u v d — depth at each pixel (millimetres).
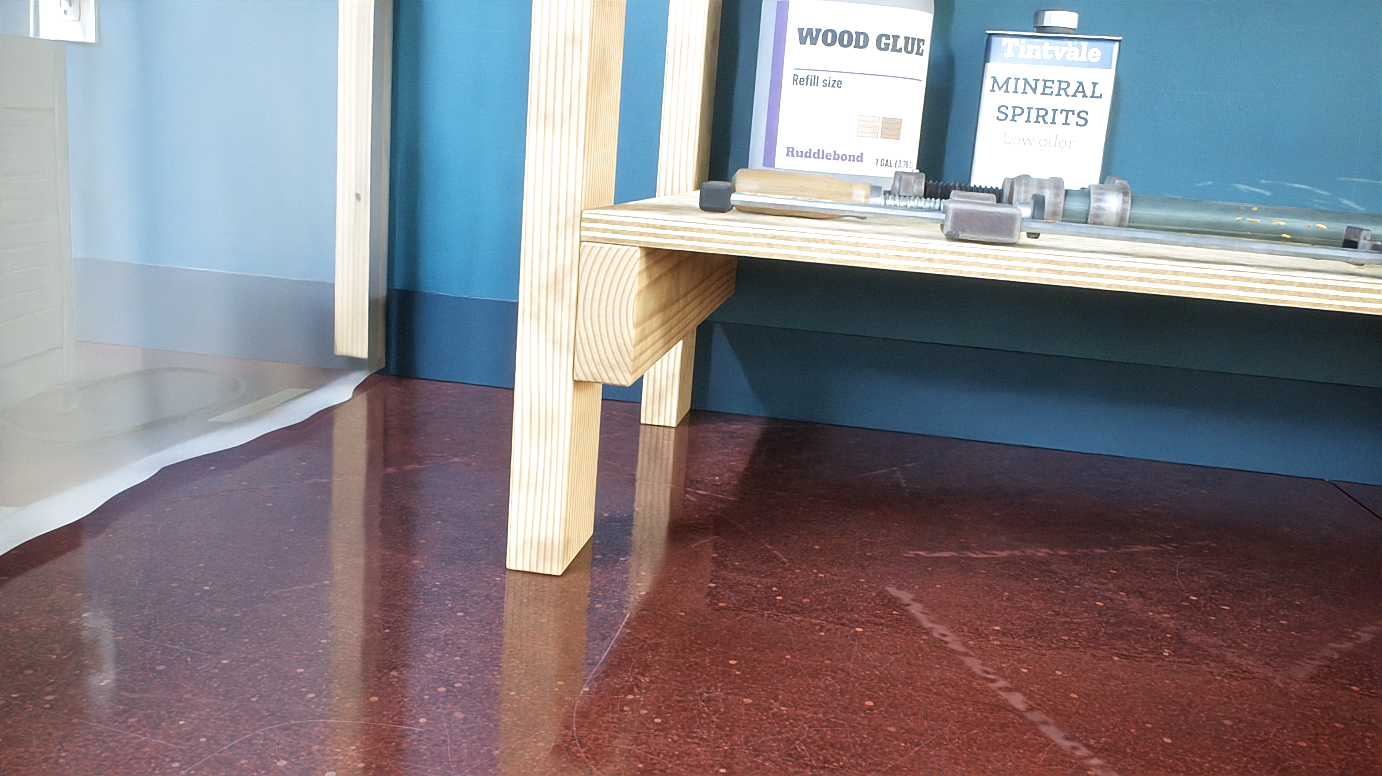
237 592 702
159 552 755
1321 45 1118
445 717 574
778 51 1018
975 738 596
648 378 1186
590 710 593
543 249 726
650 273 760
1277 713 651
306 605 692
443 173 1278
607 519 890
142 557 745
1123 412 1209
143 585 702
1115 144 1164
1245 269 665
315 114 1288
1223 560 909
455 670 625
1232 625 776
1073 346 1208
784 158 1026
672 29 1116
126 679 587
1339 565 920
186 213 1334
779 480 1032
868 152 1018
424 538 819
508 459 1030
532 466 755
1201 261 700
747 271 1246
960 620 748
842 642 700
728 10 1197
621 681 627
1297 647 748
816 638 703
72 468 910
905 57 1009
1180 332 1189
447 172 1277
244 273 1335
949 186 907
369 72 1248
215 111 1305
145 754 521
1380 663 733
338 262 1295
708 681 635
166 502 850
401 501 894
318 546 787
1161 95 1148
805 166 1020
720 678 640
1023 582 826
